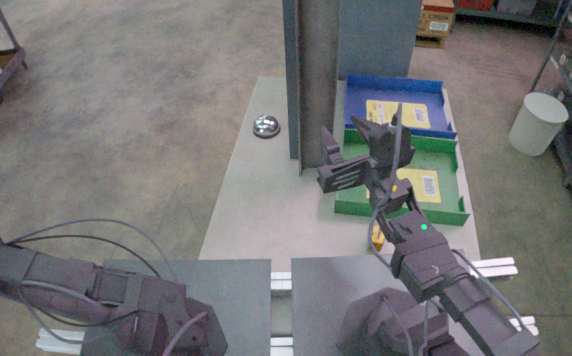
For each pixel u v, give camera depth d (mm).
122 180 2347
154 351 545
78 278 420
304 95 823
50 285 397
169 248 2009
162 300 426
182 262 784
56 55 3513
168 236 2061
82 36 3742
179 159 2449
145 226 2108
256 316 703
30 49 3669
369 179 521
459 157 1015
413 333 513
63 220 2149
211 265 778
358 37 1146
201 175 2350
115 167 2425
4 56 3244
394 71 1222
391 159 458
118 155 2499
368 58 1200
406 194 482
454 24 3578
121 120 2745
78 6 4337
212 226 898
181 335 380
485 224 2026
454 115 2644
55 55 3515
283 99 1206
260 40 3419
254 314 705
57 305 492
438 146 1009
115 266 779
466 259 413
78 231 2094
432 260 421
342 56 1210
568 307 1660
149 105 2847
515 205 2099
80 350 656
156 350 553
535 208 2076
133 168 2412
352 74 1194
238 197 953
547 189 2164
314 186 967
